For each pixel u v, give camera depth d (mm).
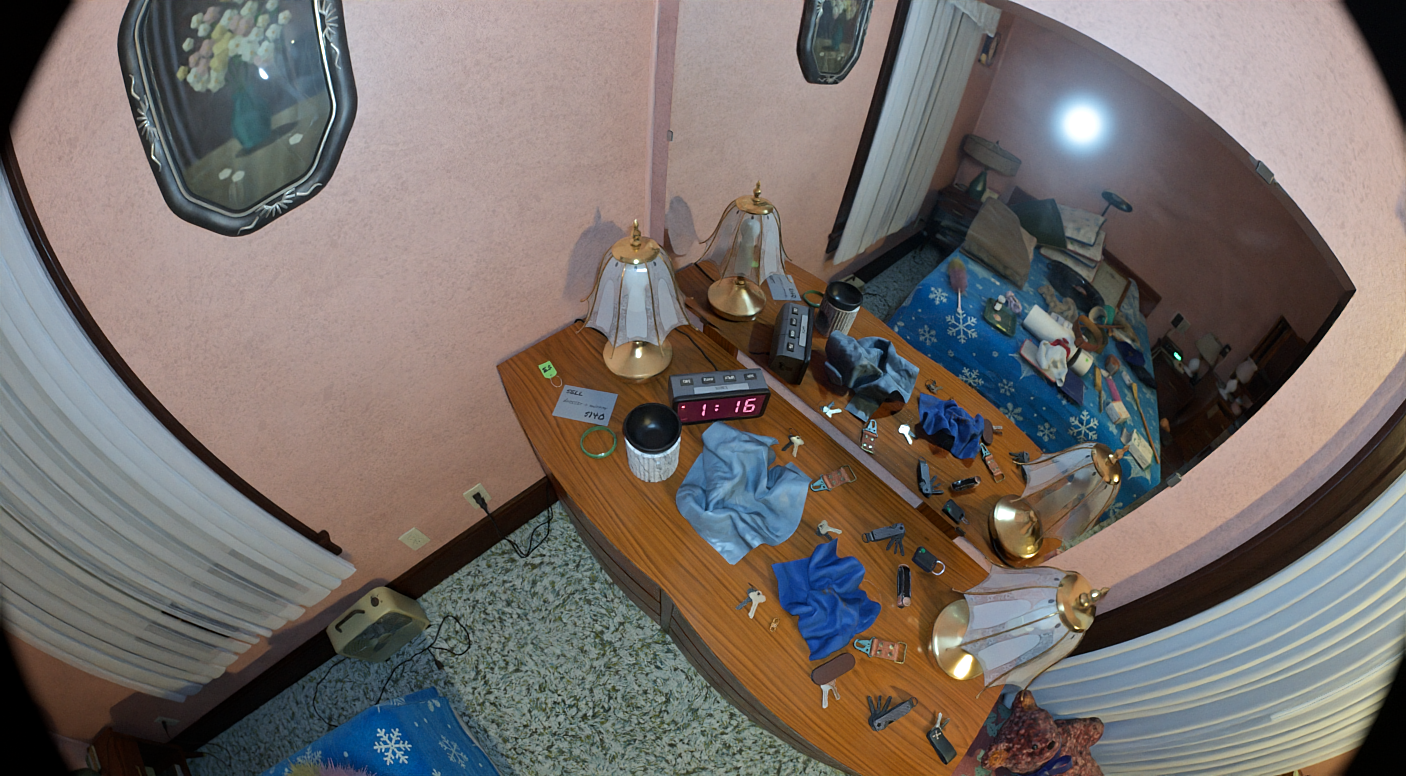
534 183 724
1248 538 240
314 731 746
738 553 708
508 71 528
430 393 841
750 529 681
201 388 374
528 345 994
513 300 874
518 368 922
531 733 1006
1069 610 367
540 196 755
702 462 821
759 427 889
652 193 946
